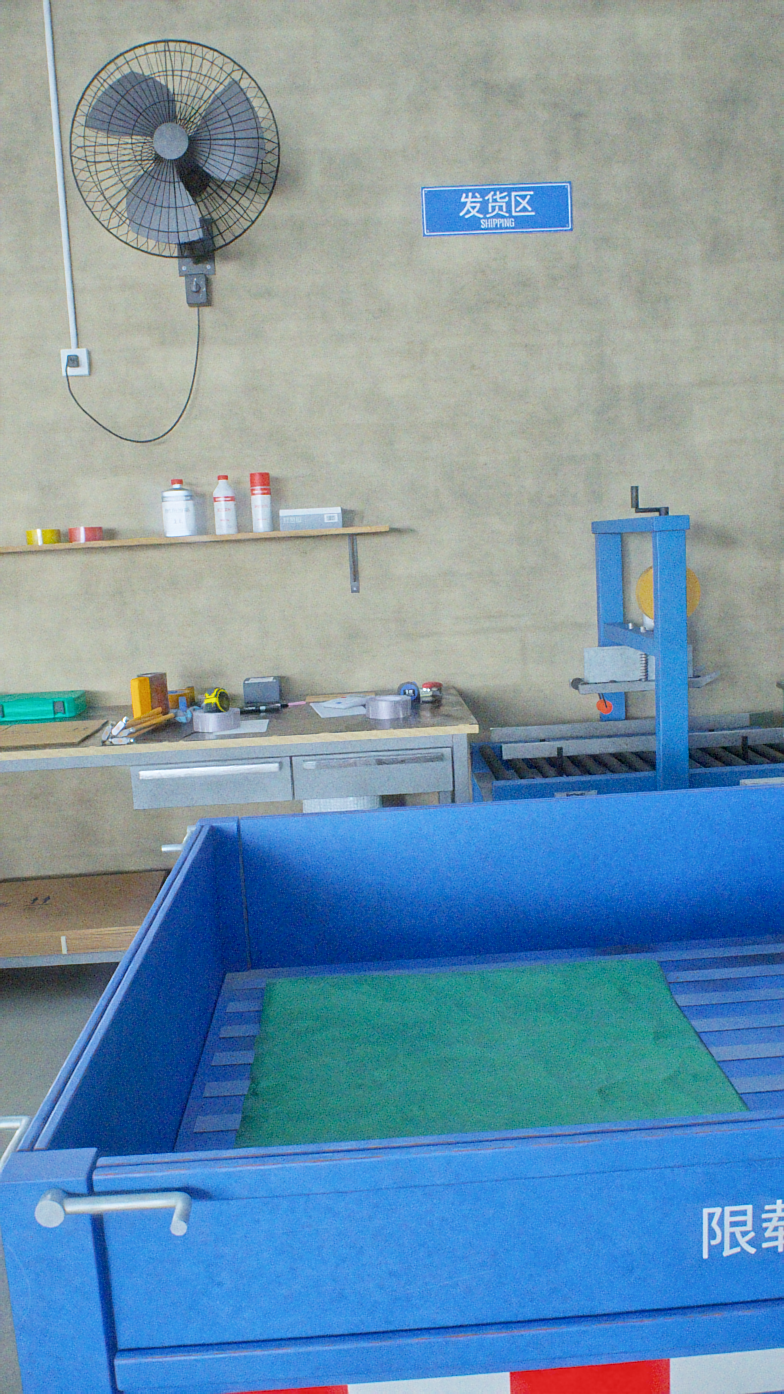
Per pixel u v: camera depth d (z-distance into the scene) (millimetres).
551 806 1891
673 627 2959
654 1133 831
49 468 3637
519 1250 853
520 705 3822
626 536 3751
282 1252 845
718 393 3692
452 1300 857
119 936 3196
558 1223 851
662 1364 873
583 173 3569
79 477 3646
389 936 1913
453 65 3502
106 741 3030
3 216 3513
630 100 3540
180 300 3576
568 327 3640
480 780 3543
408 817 1883
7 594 3693
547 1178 845
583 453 3703
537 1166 828
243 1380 845
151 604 3718
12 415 3607
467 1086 1452
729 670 3835
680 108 3550
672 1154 831
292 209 3548
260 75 3482
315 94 3498
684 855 1914
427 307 3612
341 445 3666
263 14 3455
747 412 3706
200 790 3027
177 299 3575
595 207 3586
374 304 3603
